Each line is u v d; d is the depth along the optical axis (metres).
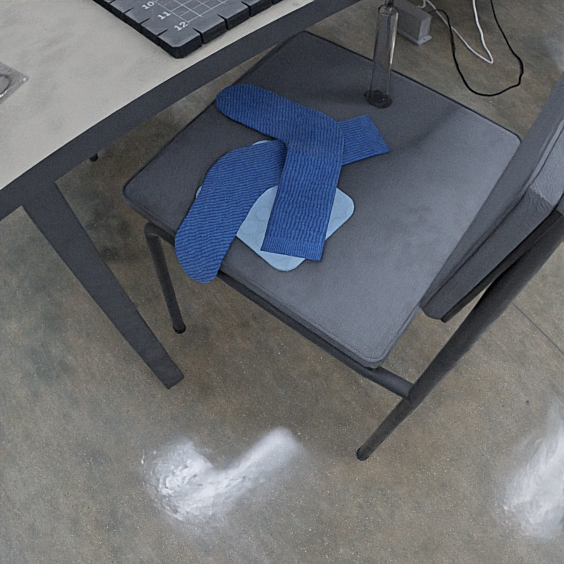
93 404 1.056
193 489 0.974
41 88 0.423
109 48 0.439
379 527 0.926
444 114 0.739
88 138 0.404
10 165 0.386
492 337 1.076
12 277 1.197
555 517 0.903
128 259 1.201
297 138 0.716
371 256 0.643
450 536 0.908
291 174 0.686
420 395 0.586
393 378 0.620
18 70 0.438
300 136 0.718
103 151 1.348
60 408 1.054
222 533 0.935
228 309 1.135
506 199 0.289
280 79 0.782
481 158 0.701
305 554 0.912
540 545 0.882
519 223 0.279
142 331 0.819
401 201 0.675
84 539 0.934
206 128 0.745
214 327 1.119
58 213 0.528
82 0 0.480
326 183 0.681
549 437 0.974
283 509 0.951
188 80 0.432
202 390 1.061
